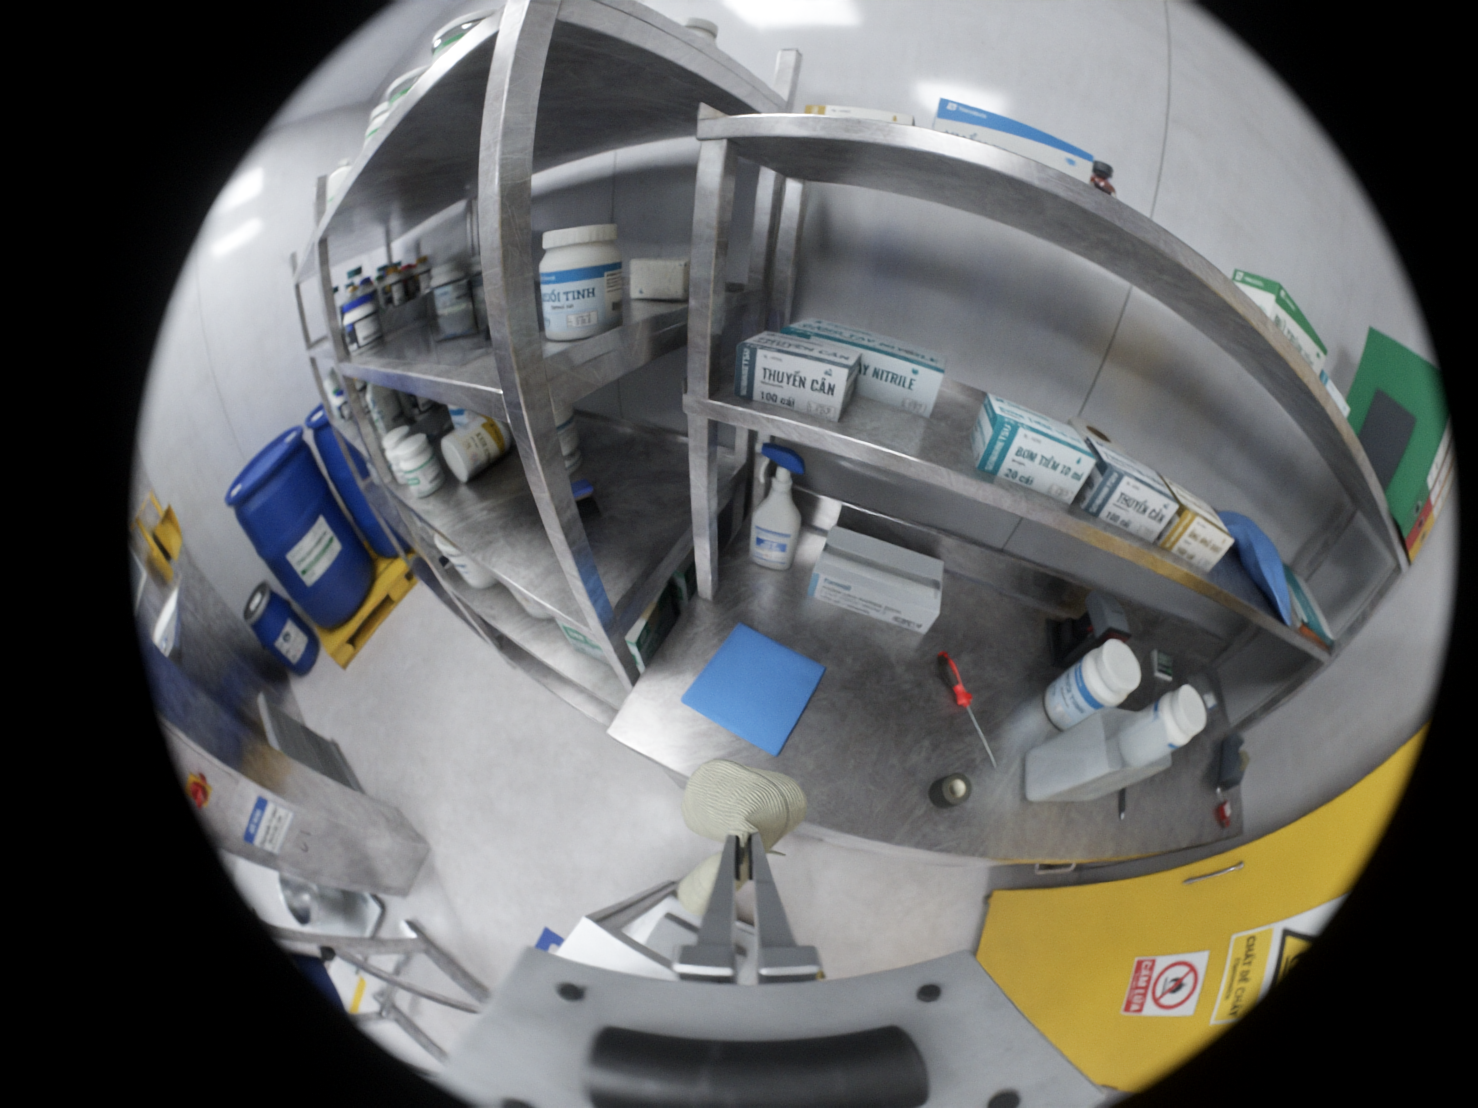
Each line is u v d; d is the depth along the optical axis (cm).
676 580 87.3
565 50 8.8
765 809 16.3
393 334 47.3
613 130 32.3
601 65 13.0
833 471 85.1
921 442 41.4
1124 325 43.5
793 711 55.3
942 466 38.1
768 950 6.0
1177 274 18.1
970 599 77.7
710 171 25.2
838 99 35.4
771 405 42.9
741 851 13.2
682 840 97.6
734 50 30.0
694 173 50.3
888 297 57.9
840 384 38.7
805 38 26.7
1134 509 33.6
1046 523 37.1
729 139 22.9
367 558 118.4
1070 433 37.1
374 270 82.9
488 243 15.1
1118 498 33.9
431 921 37.8
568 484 32.0
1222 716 51.9
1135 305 40.3
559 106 19.3
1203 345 36.7
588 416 90.3
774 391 41.8
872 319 61.4
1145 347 43.7
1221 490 48.9
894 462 39.5
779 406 42.8
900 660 65.0
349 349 36.3
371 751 75.5
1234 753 38.9
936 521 84.0
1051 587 74.5
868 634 68.5
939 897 86.5
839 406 40.4
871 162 26.4
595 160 49.8
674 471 77.5
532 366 23.0
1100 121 21.6
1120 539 34.2
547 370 24.8
